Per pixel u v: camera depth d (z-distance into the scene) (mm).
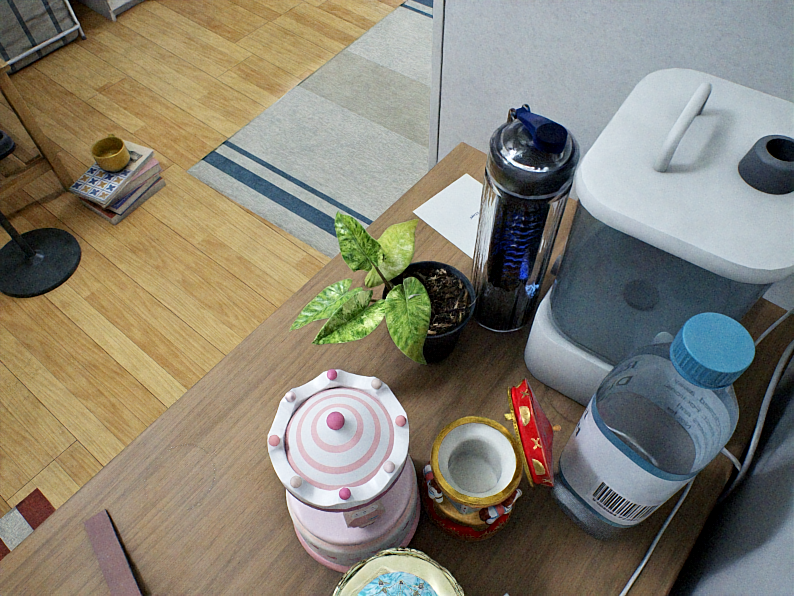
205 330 1676
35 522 1390
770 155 399
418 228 741
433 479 501
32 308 1725
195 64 2347
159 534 545
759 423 550
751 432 591
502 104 876
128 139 2114
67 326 1689
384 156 2041
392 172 1998
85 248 1844
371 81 2265
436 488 490
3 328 1689
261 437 595
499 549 534
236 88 2262
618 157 430
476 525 516
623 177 419
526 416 423
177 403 616
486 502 468
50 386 1587
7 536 1373
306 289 692
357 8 2545
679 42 657
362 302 531
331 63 2330
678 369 354
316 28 2469
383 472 402
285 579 523
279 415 431
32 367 1619
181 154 2068
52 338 1668
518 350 644
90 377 1600
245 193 1955
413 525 535
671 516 544
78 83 2292
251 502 560
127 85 2281
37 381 1596
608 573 522
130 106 2213
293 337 657
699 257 389
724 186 413
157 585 522
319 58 2357
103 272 1792
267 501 560
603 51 721
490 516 489
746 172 413
